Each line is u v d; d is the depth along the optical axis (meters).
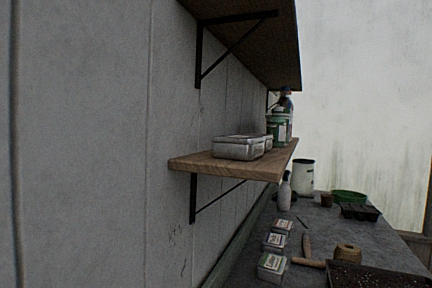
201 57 0.541
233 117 0.828
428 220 1.657
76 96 0.260
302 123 2.056
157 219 0.428
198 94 0.552
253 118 1.142
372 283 0.683
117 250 0.337
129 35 0.329
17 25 0.203
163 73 0.414
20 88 0.206
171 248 0.483
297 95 2.061
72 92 0.255
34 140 0.221
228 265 0.765
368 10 1.809
